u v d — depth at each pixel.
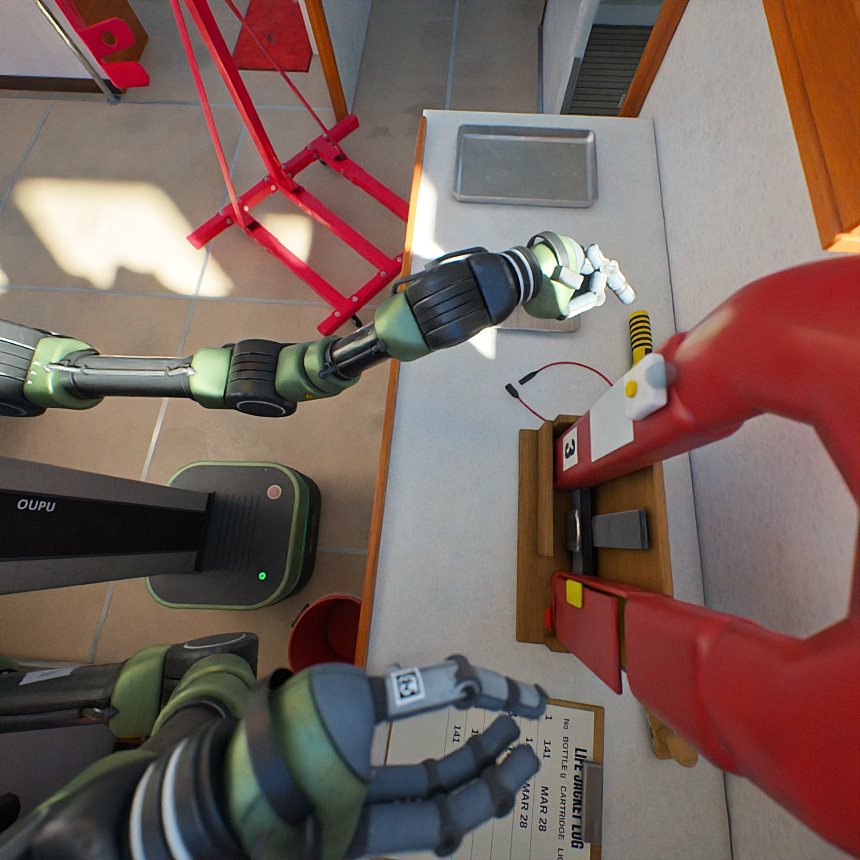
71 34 1.897
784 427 0.466
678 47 0.775
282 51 2.217
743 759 0.200
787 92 0.315
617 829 0.509
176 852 0.147
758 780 0.196
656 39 0.803
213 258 1.831
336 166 1.833
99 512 0.855
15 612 1.407
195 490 1.258
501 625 0.579
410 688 0.196
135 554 0.955
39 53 1.986
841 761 0.150
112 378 0.539
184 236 1.869
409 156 1.994
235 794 0.158
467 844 0.502
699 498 0.617
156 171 1.985
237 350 0.547
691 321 0.670
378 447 1.565
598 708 0.543
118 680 0.428
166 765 0.168
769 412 0.221
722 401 0.242
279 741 0.167
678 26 0.780
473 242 0.773
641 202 0.796
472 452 0.653
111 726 0.417
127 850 0.149
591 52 2.196
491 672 0.222
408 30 2.265
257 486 1.266
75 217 1.908
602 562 0.542
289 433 1.585
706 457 0.606
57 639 1.381
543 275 0.399
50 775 1.044
